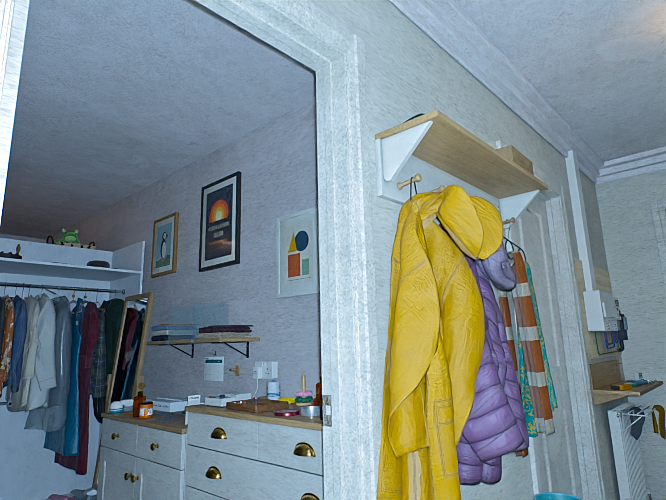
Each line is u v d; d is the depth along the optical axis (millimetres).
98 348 3284
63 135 2842
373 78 1462
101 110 2558
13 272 3327
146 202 3733
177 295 3190
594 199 3493
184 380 2980
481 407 1305
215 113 2624
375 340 1224
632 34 2033
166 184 3536
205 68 2199
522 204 1951
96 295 3790
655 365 3175
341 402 1184
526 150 2479
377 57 1501
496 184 1835
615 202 3479
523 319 1796
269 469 1639
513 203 1978
